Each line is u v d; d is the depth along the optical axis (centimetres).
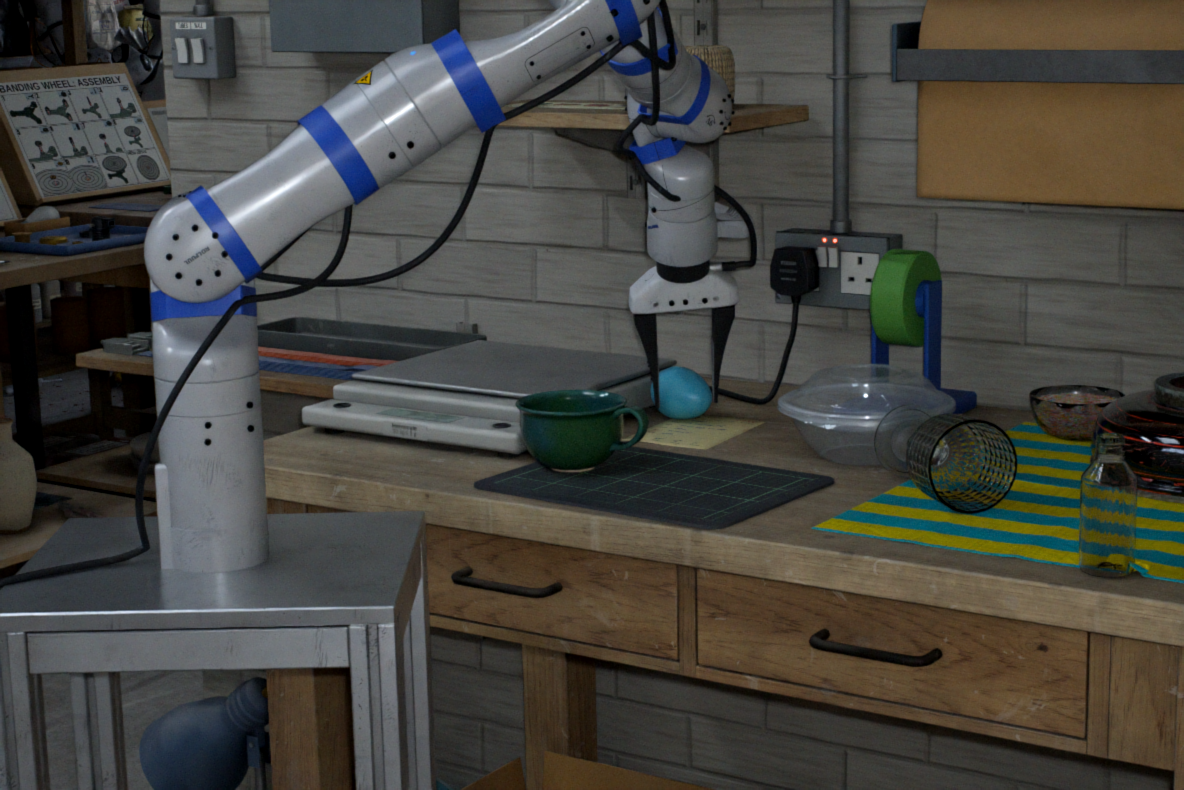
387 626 173.3
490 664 287.2
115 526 199.7
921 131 217.8
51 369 536.0
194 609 173.3
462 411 226.2
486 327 276.9
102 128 503.3
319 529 197.0
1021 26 210.4
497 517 201.8
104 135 502.9
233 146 296.2
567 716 267.7
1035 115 210.6
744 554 186.8
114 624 173.3
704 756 269.9
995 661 179.2
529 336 273.2
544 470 211.5
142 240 443.4
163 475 183.4
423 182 278.3
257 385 184.2
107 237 441.1
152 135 515.3
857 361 247.1
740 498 198.8
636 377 236.0
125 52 758.3
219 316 184.6
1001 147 213.2
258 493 185.2
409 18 264.8
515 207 270.7
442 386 231.0
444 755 295.0
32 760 175.8
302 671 225.2
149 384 606.9
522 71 178.8
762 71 247.1
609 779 257.4
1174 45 201.7
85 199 490.7
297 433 232.4
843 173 241.0
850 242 239.8
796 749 261.8
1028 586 171.9
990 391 238.3
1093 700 174.8
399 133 177.5
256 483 184.8
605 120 236.5
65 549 192.2
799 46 243.8
